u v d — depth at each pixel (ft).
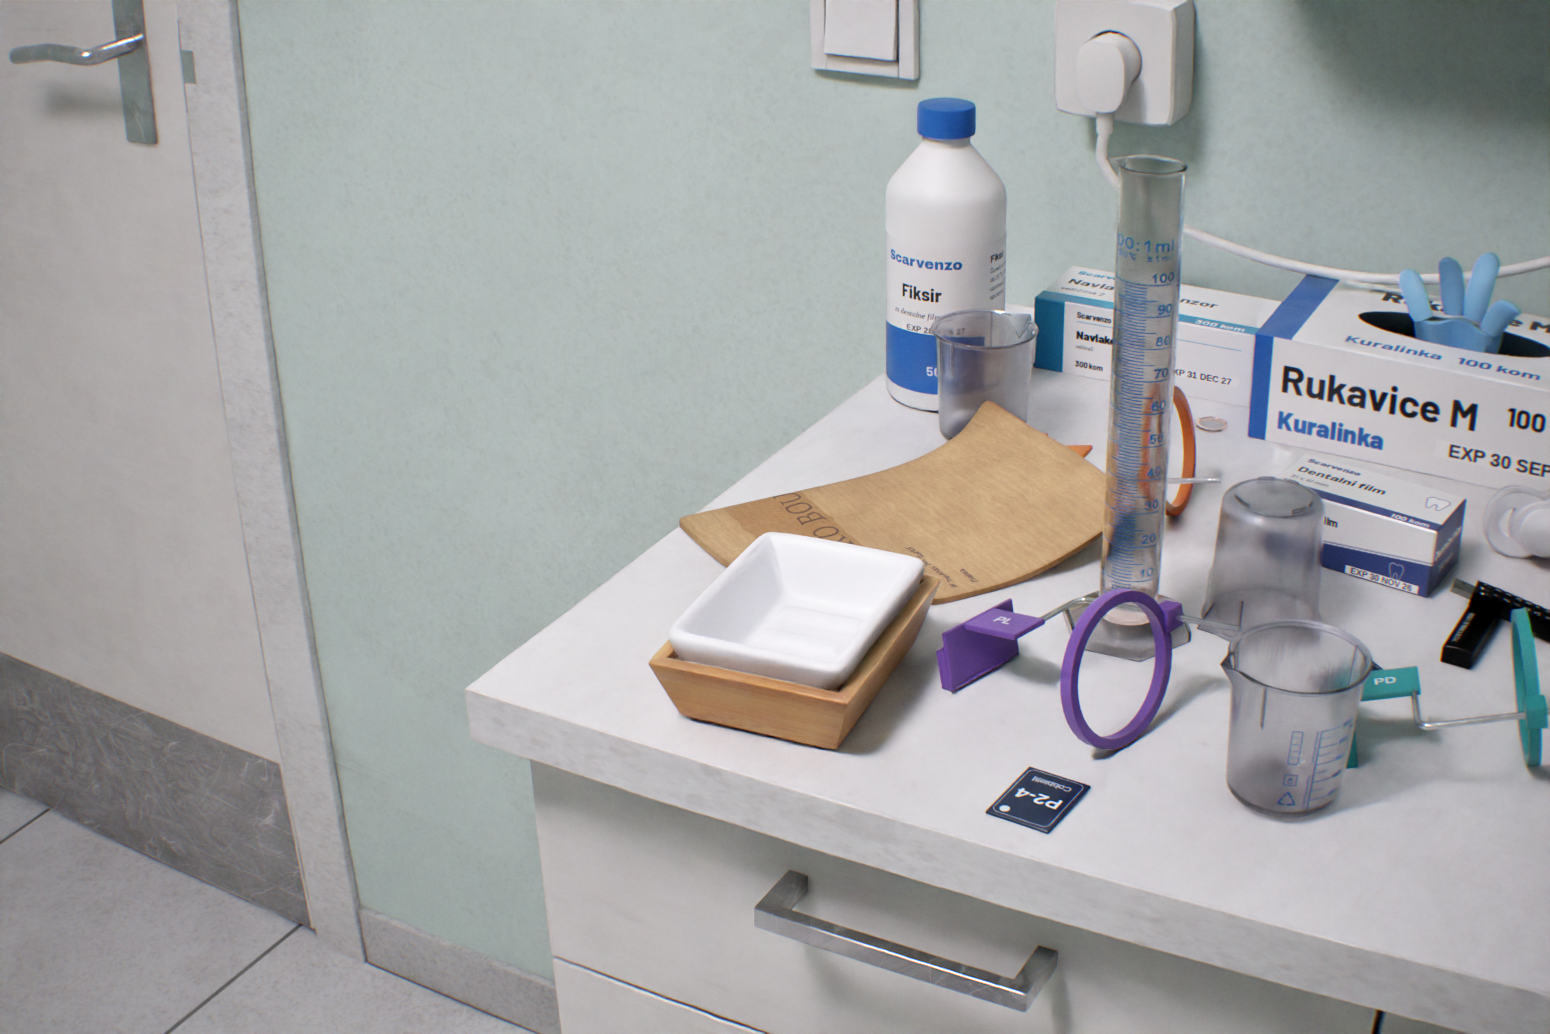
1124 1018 2.808
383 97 5.287
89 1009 6.693
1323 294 3.954
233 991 6.814
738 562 3.106
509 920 6.472
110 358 6.361
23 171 6.226
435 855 6.530
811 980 3.107
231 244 5.775
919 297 3.899
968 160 3.824
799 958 3.099
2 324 6.620
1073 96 4.126
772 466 3.800
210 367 6.106
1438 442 3.652
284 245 5.715
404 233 5.450
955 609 3.280
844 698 2.813
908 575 3.055
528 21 4.937
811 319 4.879
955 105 3.814
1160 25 3.954
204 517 6.429
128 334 6.260
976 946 2.896
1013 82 4.334
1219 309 4.062
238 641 6.607
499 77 5.058
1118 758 2.862
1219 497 3.629
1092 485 3.465
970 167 3.821
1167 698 3.005
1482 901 2.496
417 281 5.498
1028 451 3.616
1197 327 3.981
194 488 6.395
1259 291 4.237
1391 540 3.258
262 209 5.703
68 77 5.925
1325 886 2.554
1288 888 2.556
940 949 2.936
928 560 3.413
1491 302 3.959
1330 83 3.951
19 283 6.473
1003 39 4.302
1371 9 3.834
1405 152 3.927
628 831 3.176
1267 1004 2.664
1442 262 3.681
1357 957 2.439
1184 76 4.054
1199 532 3.504
